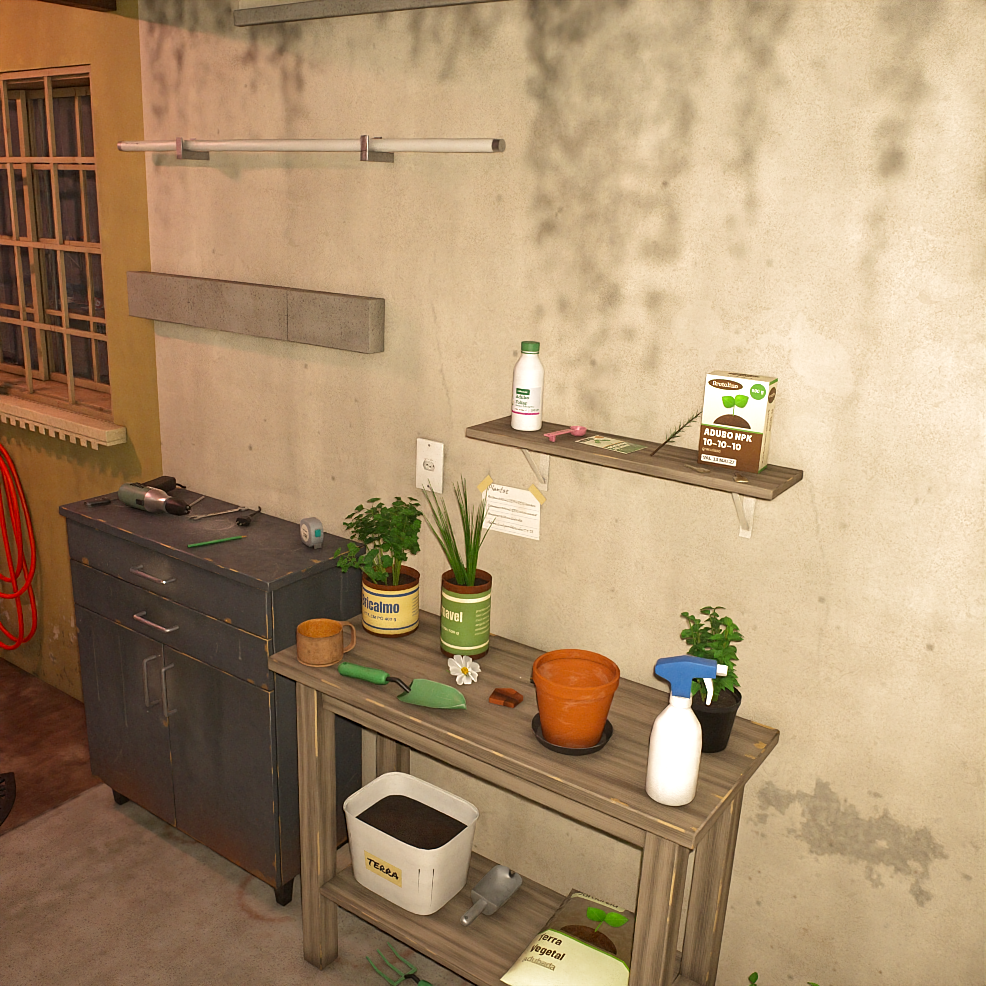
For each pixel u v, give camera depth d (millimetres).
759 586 1791
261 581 2102
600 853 2152
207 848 2635
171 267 2559
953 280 1489
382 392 2223
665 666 1531
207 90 2337
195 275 2510
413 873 2050
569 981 1838
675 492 1849
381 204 2105
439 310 2078
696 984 1926
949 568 1587
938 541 1588
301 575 2173
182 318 2497
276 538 2355
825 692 1761
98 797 2831
